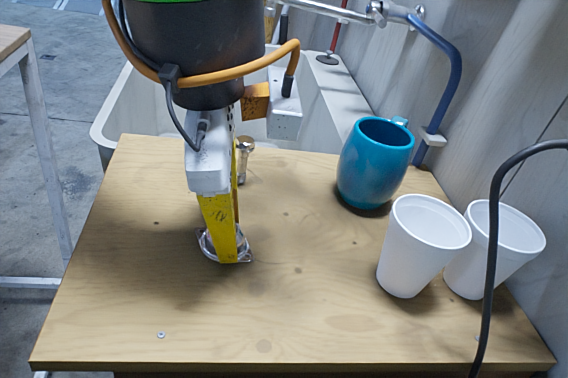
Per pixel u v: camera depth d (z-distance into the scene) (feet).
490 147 1.740
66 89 8.078
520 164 1.566
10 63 2.379
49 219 5.272
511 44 1.665
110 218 1.472
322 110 3.012
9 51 2.348
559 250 1.362
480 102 1.829
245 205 1.667
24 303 4.274
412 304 1.405
